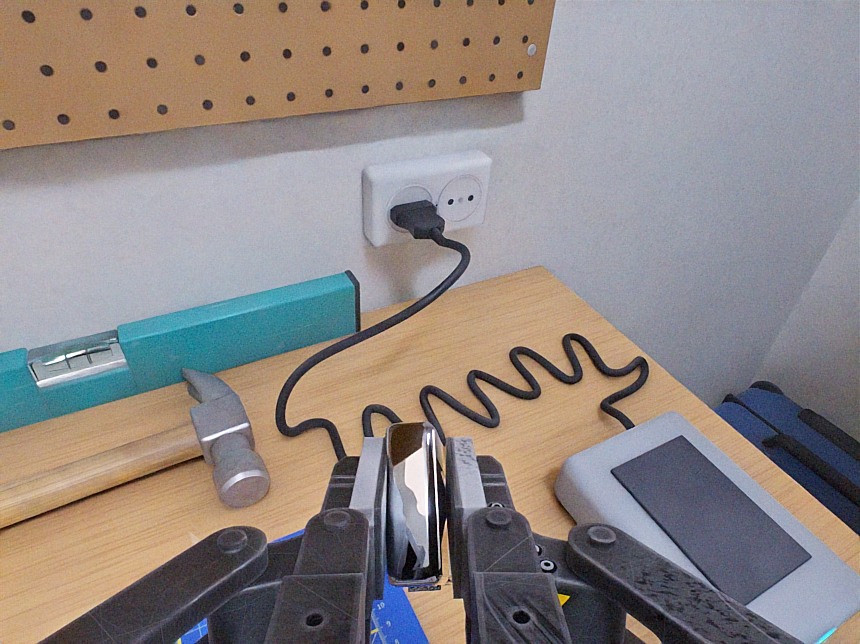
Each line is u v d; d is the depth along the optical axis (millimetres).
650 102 532
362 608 86
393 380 429
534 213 544
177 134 349
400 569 125
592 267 642
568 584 99
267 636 73
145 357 386
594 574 96
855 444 879
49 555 306
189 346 398
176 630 84
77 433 371
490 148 473
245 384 416
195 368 411
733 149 640
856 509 799
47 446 362
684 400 431
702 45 521
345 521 105
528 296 526
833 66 640
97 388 382
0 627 276
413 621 288
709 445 346
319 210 429
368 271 487
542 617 77
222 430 347
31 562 302
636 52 488
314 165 406
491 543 101
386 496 133
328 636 73
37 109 289
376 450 139
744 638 80
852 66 659
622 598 91
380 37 352
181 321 391
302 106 354
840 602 272
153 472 352
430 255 511
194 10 297
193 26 301
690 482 320
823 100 671
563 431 400
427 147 443
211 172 373
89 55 286
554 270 611
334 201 431
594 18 447
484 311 504
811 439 899
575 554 99
